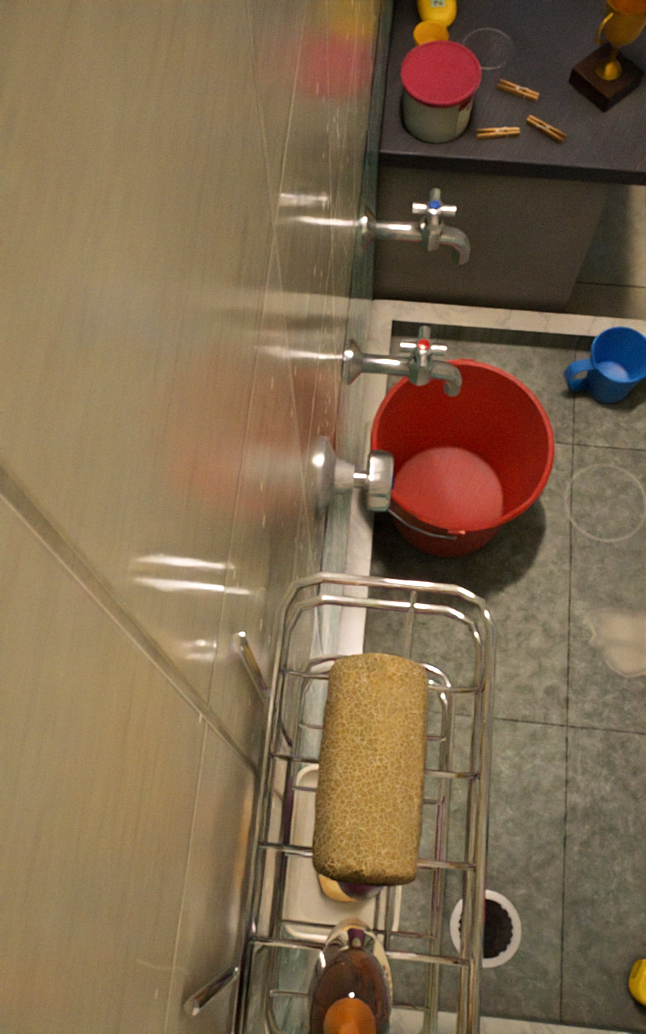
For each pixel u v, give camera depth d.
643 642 1.913
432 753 1.851
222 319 0.316
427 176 1.737
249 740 0.501
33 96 0.144
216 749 0.388
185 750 0.318
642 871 1.780
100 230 0.181
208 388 0.303
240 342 0.358
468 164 1.690
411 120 1.661
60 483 0.171
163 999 0.318
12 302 0.143
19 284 0.145
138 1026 0.281
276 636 0.517
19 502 0.153
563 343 2.094
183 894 0.339
